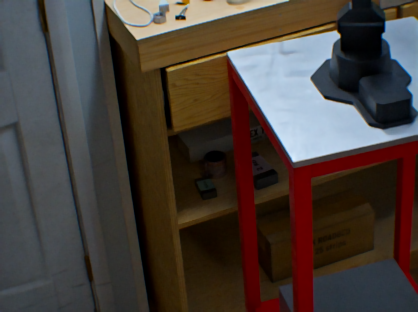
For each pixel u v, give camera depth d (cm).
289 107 214.1
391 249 307.7
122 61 262.8
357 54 214.1
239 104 240.4
